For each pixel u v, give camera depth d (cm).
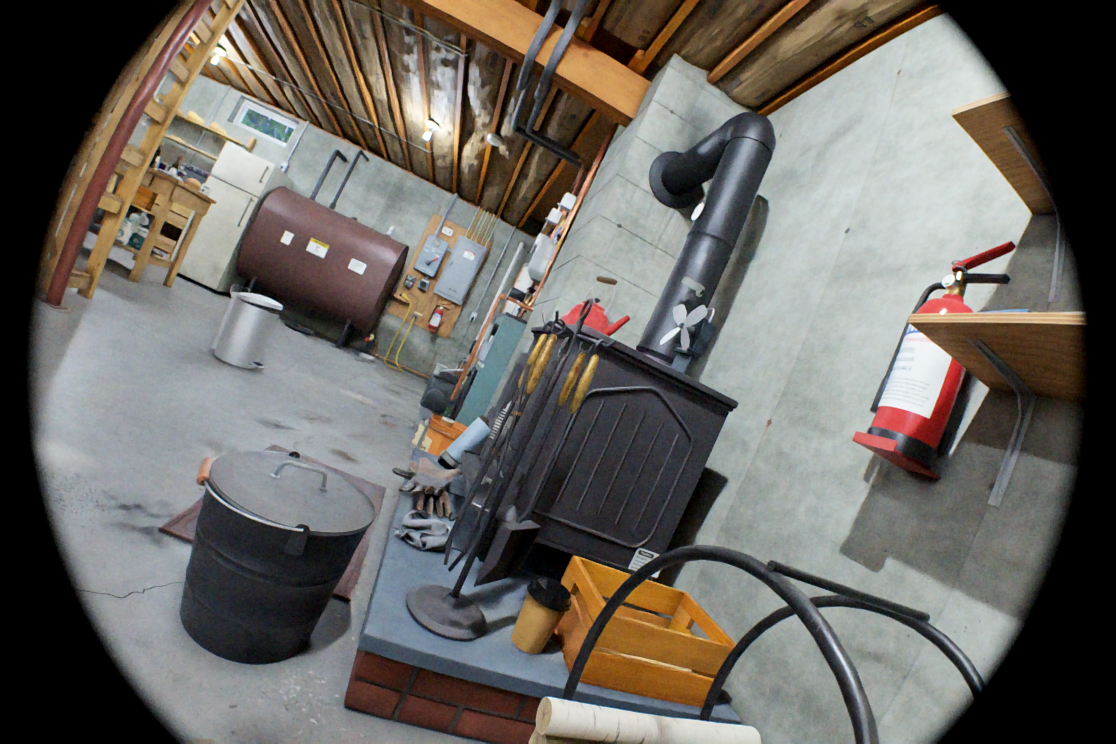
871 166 126.8
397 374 507.8
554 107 292.4
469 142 406.6
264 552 67.8
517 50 210.0
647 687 86.5
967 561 66.0
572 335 87.5
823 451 104.7
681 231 211.4
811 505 101.3
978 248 85.5
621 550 114.4
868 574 81.6
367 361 500.2
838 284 122.3
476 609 90.2
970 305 83.4
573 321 152.9
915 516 78.1
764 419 128.2
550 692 78.9
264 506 68.9
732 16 168.7
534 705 80.3
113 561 73.8
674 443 114.7
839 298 119.9
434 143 442.1
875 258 112.9
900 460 77.1
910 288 99.2
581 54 217.0
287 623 73.3
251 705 63.3
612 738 60.6
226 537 67.2
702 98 208.2
